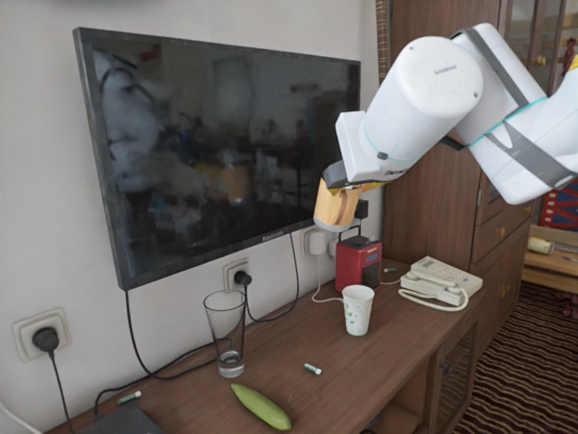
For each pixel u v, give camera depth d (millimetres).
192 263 747
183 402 741
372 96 1279
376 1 1106
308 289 1222
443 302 1089
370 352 876
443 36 1141
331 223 764
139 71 602
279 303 1130
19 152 593
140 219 651
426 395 974
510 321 1899
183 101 667
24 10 563
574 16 2068
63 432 675
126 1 665
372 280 1132
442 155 1231
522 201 435
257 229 858
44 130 613
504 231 1347
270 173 855
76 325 709
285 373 815
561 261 1874
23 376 658
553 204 2370
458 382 1300
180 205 703
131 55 588
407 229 1388
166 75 636
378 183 688
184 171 695
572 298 2053
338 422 682
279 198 891
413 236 1377
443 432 1122
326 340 928
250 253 1004
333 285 1218
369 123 473
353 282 1108
